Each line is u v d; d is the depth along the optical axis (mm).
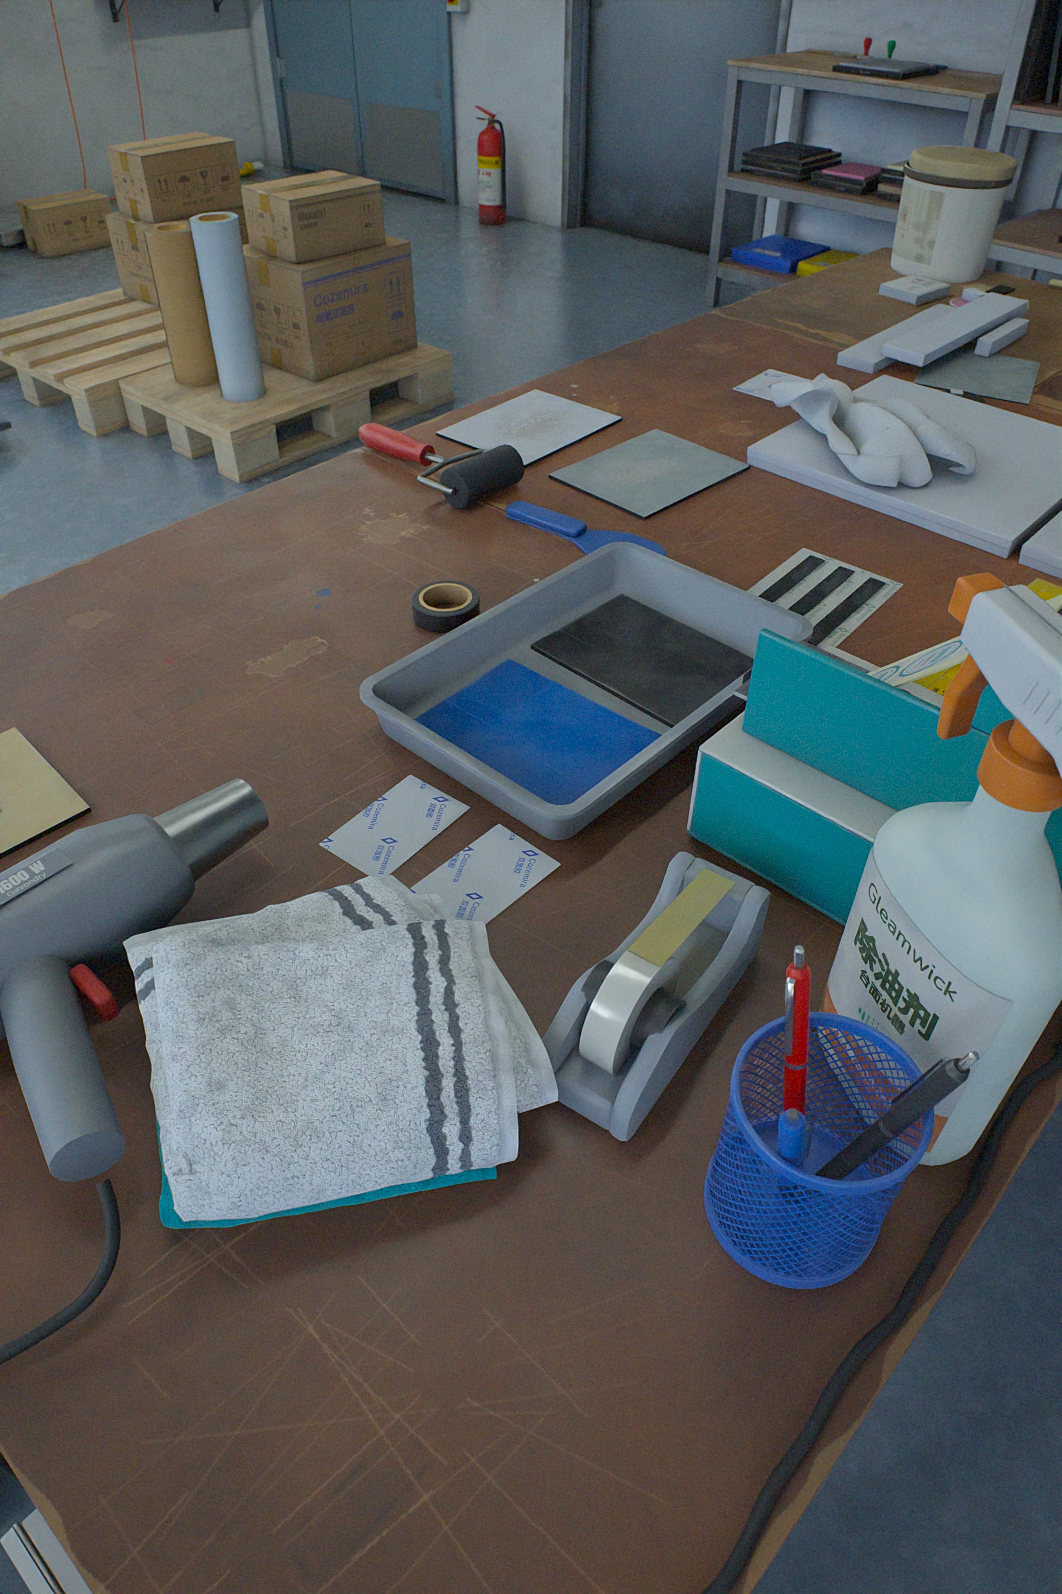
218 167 3247
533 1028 498
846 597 879
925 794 547
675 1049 505
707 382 1249
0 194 4909
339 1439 405
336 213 2702
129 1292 447
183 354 2786
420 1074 466
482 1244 466
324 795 690
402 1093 460
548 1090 484
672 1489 393
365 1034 479
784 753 603
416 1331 437
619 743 719
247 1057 466
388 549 936
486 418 1151
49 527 2537
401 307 2965
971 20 3206
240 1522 383
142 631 836
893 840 441
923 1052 447
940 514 955
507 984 523
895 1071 470
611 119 4368
